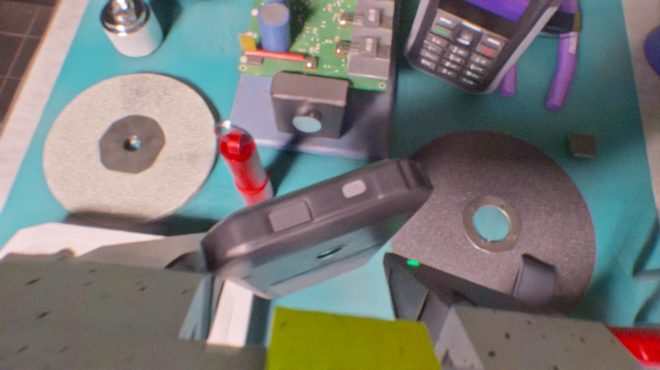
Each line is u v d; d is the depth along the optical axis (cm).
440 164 23.6
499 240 22.4
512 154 24.1
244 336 18.3
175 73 25.1
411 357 6.2
